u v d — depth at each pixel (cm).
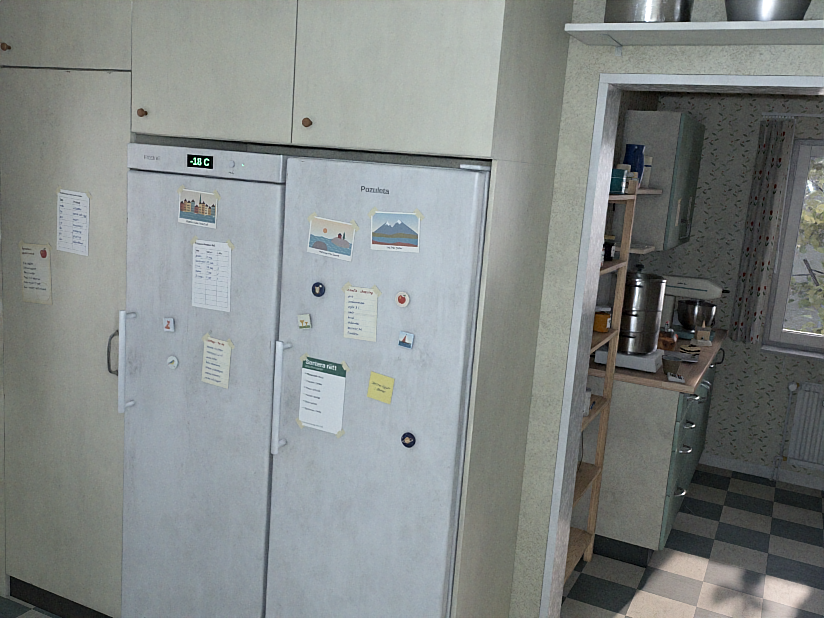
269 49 229.8
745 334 482.8
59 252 277.9
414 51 210.1
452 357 213.6
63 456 290.2
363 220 220.3
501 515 259.4
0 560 313.4
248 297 241.1
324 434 235.2
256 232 236.8
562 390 266.6
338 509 236.3
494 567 260.7
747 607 349.1
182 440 260.3
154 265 256.1
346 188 221.4
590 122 251.5
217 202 241.6
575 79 251.8
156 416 264.0
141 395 265.8
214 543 259.7
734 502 462.9
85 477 286.5
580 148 253.8
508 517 267.1
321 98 224.2
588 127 251.9
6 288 292.2
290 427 240.3
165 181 249.7
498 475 250.2
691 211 494.7
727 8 215.3
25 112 276.4
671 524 393.2
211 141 291.3
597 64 248.3
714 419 515.8
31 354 290.8
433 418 218.4
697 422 445.5
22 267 286.9
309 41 223.6
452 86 206.7
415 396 220.1
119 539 282.8
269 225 234.4
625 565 377.6
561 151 256.6
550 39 233.8
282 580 249.1
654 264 520.0
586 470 364.5
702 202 502.4
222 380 249.5
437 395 217.0
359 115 219.6
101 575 289.1
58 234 276.8
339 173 221.8
